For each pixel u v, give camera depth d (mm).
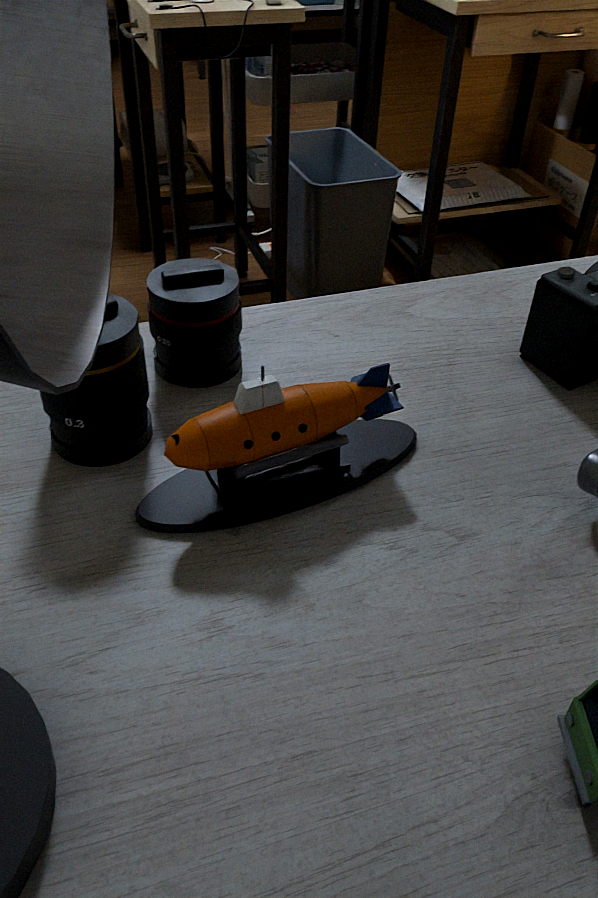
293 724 339
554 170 2197
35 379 112
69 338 160
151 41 1463
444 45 2035
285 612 385
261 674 358
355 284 1931
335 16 4059
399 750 331
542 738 338
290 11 1429
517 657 369
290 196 1877
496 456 480
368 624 381
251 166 2279
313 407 422
